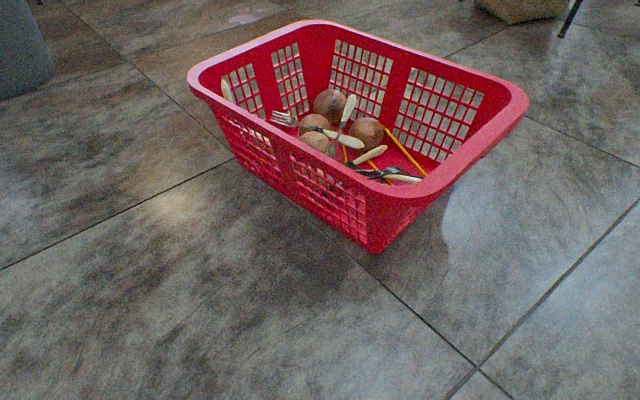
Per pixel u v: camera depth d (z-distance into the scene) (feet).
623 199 2.377
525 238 2.191
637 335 1.798
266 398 1.647
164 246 2.212
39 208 2.439
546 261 2.083
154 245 2.218
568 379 1.672
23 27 3.147
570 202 2.369
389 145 2.733
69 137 2.940
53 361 1.777
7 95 3.301
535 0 3.831
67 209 2.427
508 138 2.808
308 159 1.707
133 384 1.699
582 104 3.081
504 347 1.772
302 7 4.581
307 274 2.063
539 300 1.936
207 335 1.844
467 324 1.851
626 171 2.545
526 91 3.229
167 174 2.627
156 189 2.531
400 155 2.694
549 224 2.256
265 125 1.819
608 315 1.867
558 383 1.662
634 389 1.641
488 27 4.091
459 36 3.960
